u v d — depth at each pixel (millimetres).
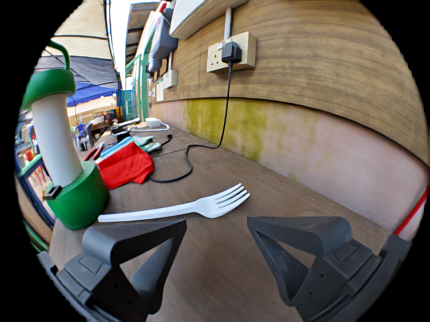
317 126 178
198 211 136
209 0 136
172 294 53
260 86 229
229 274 76
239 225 129
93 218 85
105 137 436
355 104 101
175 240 67
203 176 218
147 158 228
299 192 185
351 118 115
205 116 427
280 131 242
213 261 88
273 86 208
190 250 96
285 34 136
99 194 104
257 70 218
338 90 117
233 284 67
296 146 223
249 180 216
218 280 71
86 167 102
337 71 104
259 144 294
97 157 239
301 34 115
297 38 125
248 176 227
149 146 288
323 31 81
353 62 73
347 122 129
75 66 717
